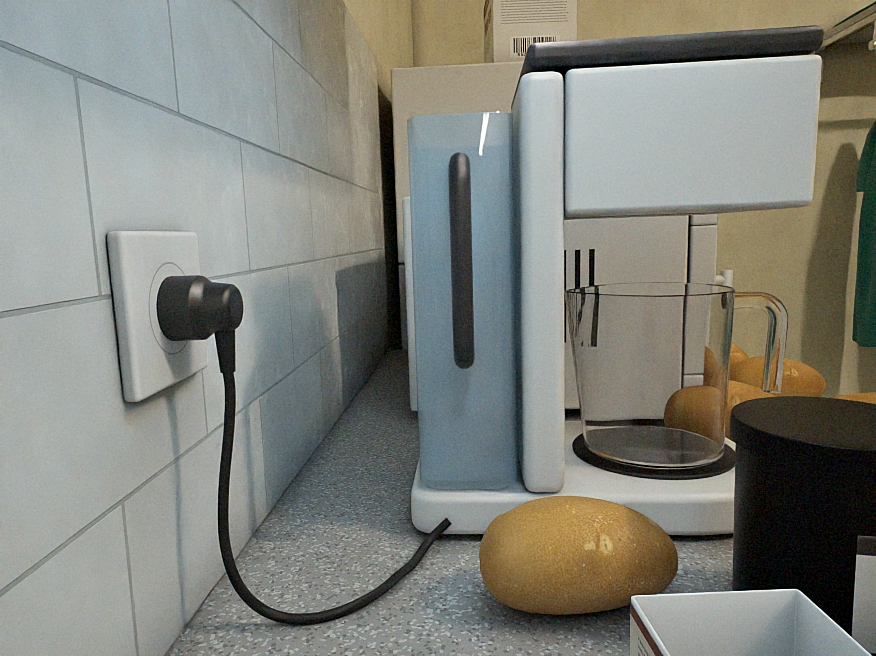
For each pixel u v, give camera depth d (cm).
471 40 201.6
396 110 122.0
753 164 41.7
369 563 44.4
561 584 35.1
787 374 74.6
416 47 203.0
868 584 30.9
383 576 42.7
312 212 69.2
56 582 26.5
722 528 45.6
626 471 49.3
